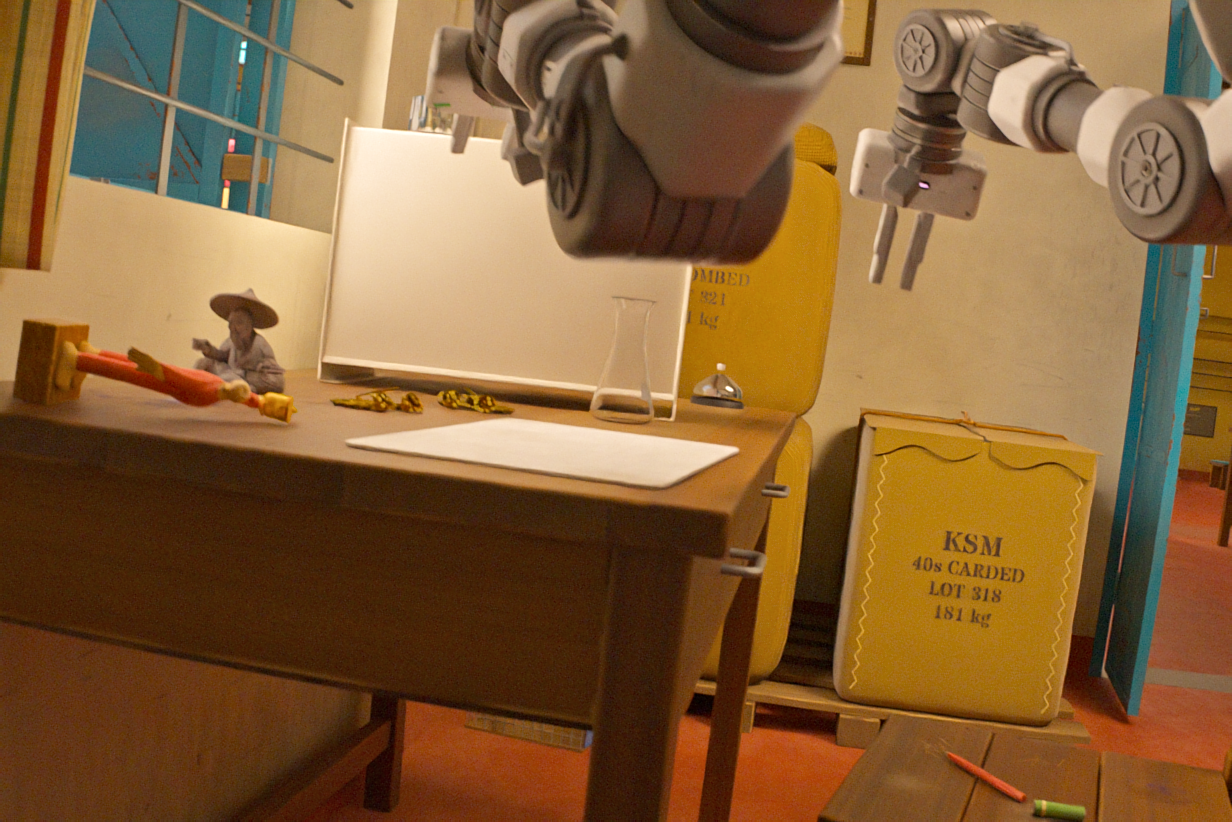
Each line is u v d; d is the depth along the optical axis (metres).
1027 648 2.781
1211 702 3.544
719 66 0.483
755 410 1.994
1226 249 13.160
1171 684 3.726
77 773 1.299
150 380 0.931
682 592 0.792
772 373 2.875
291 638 0.846
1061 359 3.710
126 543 0.861
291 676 0.890
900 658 2.827
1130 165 0.812
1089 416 3.707
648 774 0.803
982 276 3.732
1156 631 4.558
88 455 0.835
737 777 2.562
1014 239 3.711
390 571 0.832
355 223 1.500
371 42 1.954
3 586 0.880
